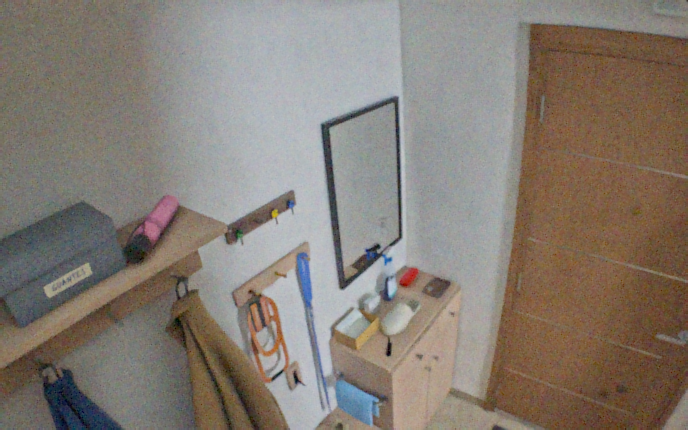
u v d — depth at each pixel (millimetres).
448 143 1799
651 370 1626
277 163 1309
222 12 992
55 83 712
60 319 625
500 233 1838
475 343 2223
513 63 1469
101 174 849
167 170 993
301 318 1611
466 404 2454
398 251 2158
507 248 1848
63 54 707
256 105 1178
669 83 1161
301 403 1755
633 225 1444
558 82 1399
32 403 793
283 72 1227
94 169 832
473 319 2157
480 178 1780
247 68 1113
